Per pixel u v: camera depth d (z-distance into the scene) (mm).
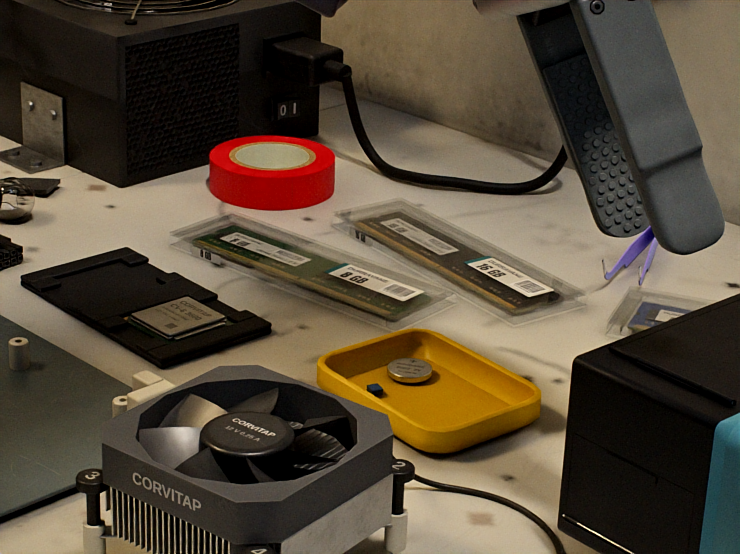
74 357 773
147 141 984
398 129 1093
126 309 821
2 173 998
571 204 983
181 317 811
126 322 809
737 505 578
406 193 990
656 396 591
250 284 866
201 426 628
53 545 643
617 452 609
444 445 708
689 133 578
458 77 1088
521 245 925
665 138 578
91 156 994
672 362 614
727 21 938
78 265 866
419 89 1115
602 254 917
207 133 1014
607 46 572
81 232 921
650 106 576
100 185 986
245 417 621
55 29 988
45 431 710
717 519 585
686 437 583
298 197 960
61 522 658
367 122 1104
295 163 1001
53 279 850
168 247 906
